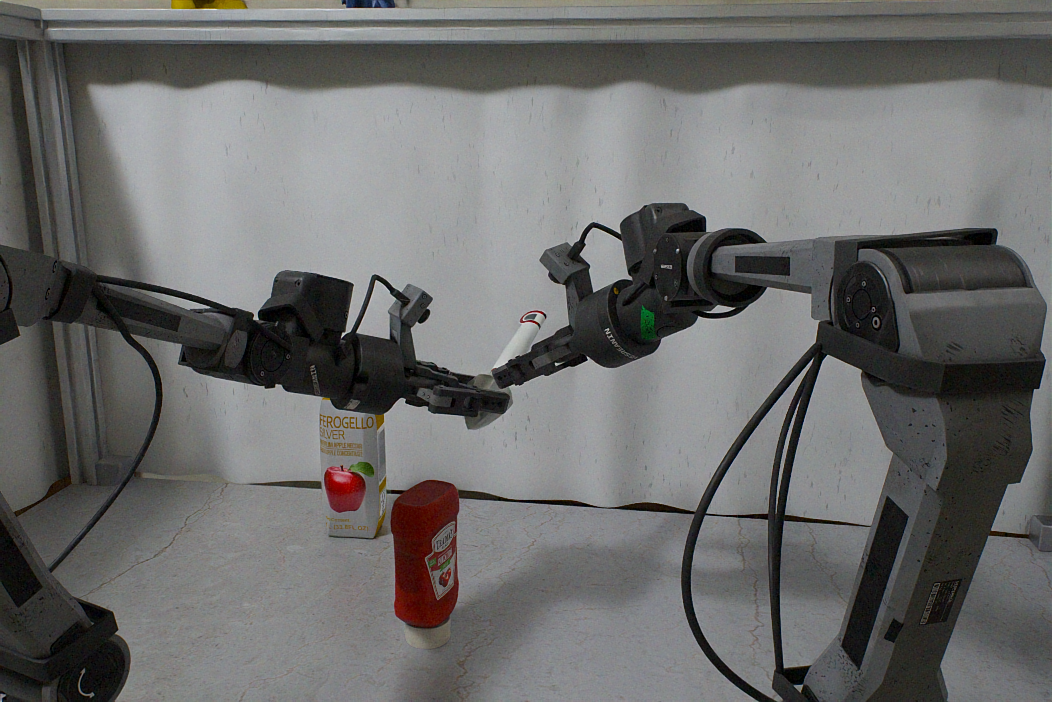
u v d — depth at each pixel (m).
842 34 1.074
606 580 1.098
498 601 1.048
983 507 0.470
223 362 0.726
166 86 1.271
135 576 1.101
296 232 1.298
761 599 1.058
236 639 0.969
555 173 1.215
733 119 1.166
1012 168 1.136
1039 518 1.201
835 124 1.153
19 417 1.274
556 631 0.987
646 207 0.803
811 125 1.157
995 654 0.956
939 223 1.153
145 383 1.386
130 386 1.393
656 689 0.888
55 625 0.606
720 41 1.119
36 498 1.314
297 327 0.802
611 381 1.262
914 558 0.480
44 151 1.265
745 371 1.235
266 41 1.177
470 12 1.130
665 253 0.741
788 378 0.492
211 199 1.298
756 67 1.144
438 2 1.732
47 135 1.250
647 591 1.073
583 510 1.296
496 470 1.337
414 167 1.242
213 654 0.941
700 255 0.685
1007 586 1.097
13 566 0.587
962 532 0.474
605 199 1.212
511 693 0.880
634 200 1.203
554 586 1.083
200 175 1.298
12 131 1.259
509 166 1.227
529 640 0.970
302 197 1.285
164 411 1.384
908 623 0.499
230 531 1.222
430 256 1.274
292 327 0.801
